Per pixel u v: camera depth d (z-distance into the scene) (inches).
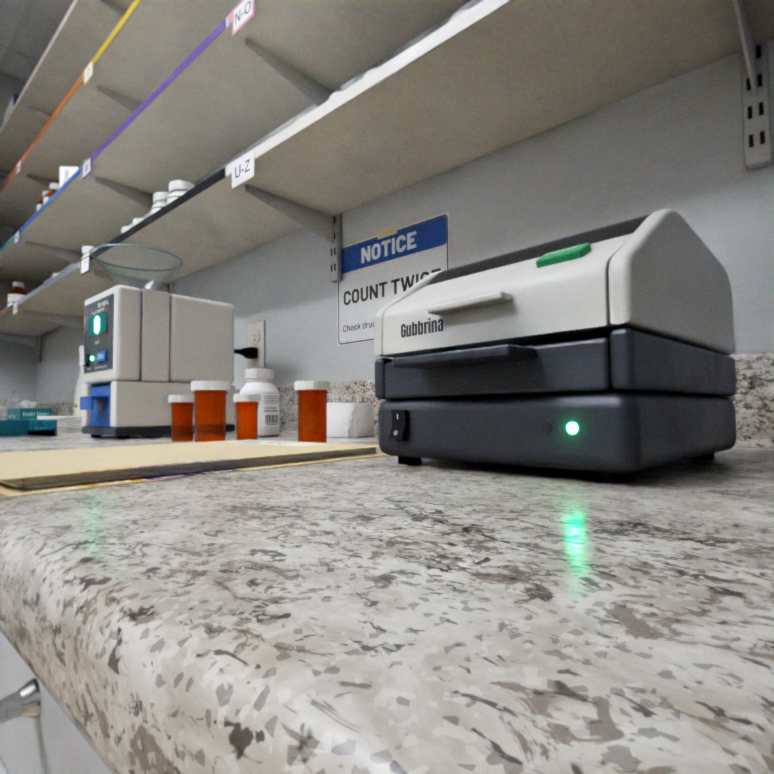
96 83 54.45
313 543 5.96
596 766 2.17
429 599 4.14
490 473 12.58
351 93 24.99
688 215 23.68
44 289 61.78
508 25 20.31
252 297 48.50
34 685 9.92
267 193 35.29
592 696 2.71
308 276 42.79
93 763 7.85
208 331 37.53
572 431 10.70
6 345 96.58
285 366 44.63
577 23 20.25
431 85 23.99
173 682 3.31
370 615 3.82
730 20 20.17
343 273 39.75
